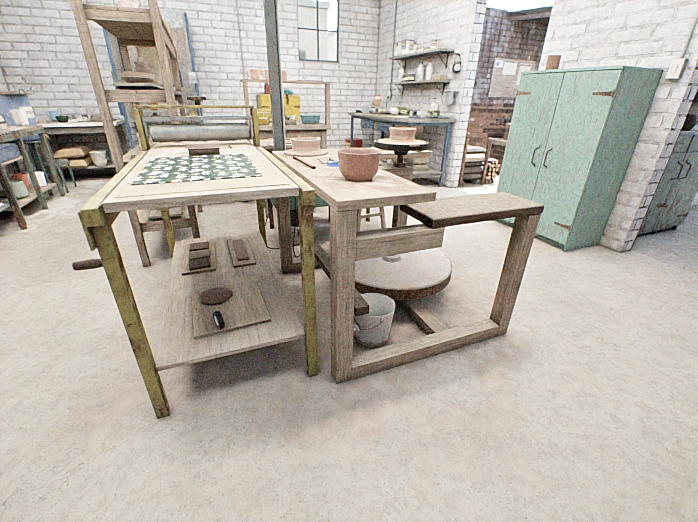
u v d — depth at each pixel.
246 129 1.845
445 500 0.971
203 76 4.831
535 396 1.323
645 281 2.197
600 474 1.041
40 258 2.358
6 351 1.495
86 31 1.668
